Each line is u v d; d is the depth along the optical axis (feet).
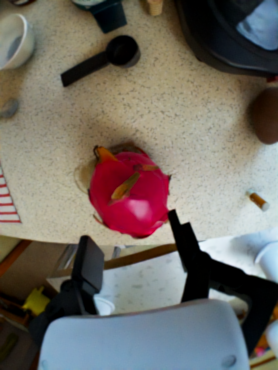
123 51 0.598
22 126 0.785
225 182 0.733
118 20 0.512
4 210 0.981
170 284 1.595
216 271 0.242
